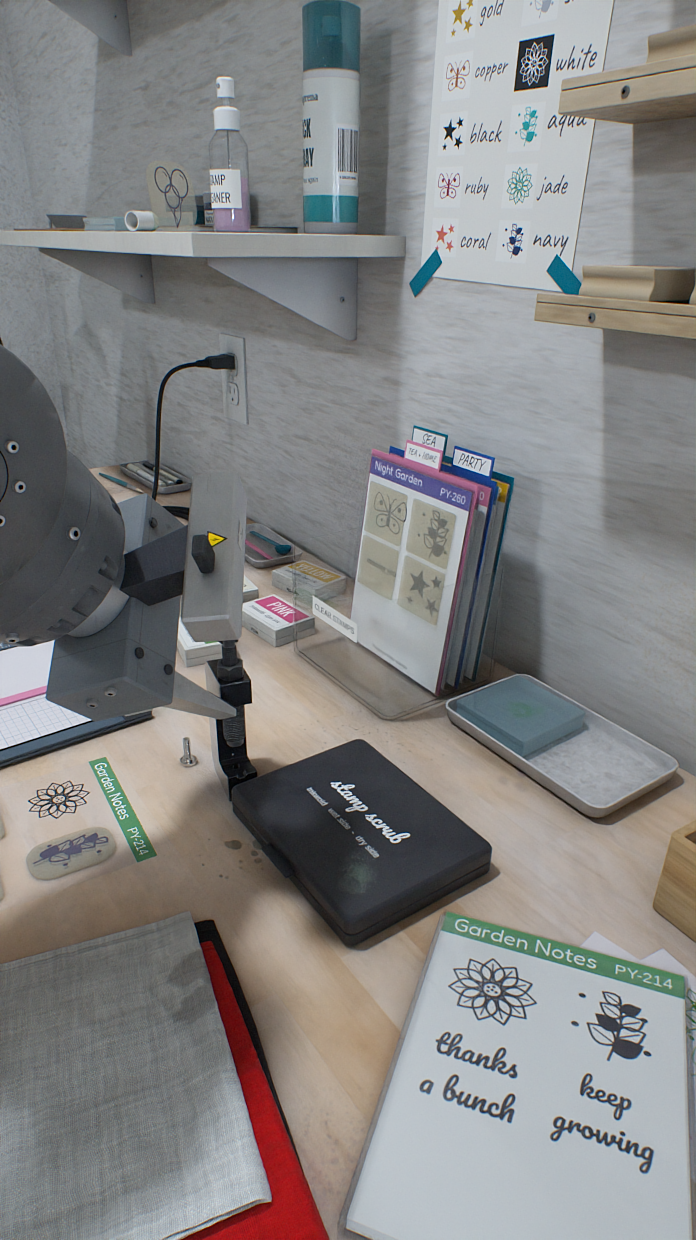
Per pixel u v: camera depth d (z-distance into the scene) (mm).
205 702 492
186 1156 331
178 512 1146
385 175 731
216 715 517
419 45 657
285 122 838
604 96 456
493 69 601
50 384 1784
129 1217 309
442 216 683
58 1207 313
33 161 1553
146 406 1382
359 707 683
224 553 389
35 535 304
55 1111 347
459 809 563
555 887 496
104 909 474
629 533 607
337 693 703
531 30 566
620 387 581
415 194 705
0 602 346
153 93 1067
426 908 479
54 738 619
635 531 602
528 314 634
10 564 300
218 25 896
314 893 468
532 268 618
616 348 575
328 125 680
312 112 681
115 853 517
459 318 699
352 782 553
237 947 450
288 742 634
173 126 1044
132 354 1375
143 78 1080
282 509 1063
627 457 591
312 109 679
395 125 704
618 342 573
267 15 817
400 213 727
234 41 878
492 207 635
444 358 728
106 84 1183
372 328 804
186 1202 311
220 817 551
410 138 693
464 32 615
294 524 1046
